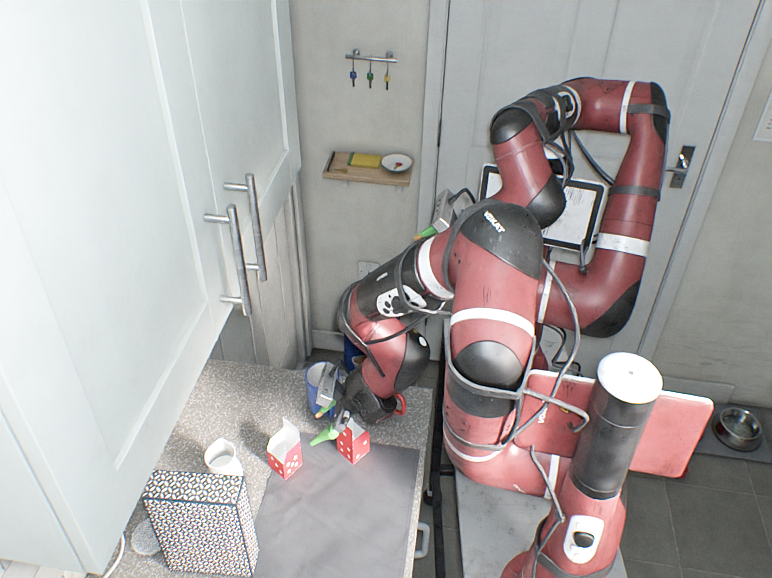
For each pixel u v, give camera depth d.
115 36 0.600
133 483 0.712
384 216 2.481
